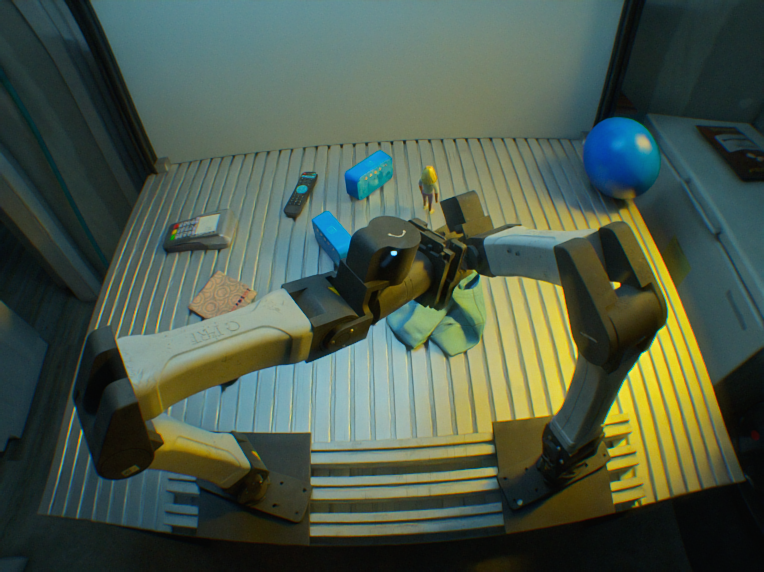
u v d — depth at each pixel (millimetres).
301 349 437
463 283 919
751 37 1164
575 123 1220
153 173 1261
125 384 316
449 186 1150
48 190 1568
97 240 1857
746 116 1418
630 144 938
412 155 1233
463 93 1149
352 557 1346
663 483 670
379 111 1193
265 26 960
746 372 1068
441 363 856
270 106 1158
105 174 1554
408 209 1105
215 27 943
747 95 1340
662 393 781
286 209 1102
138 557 1318
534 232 522
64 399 1711
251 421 799
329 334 450
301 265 1015
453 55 1053
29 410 1672
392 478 691
